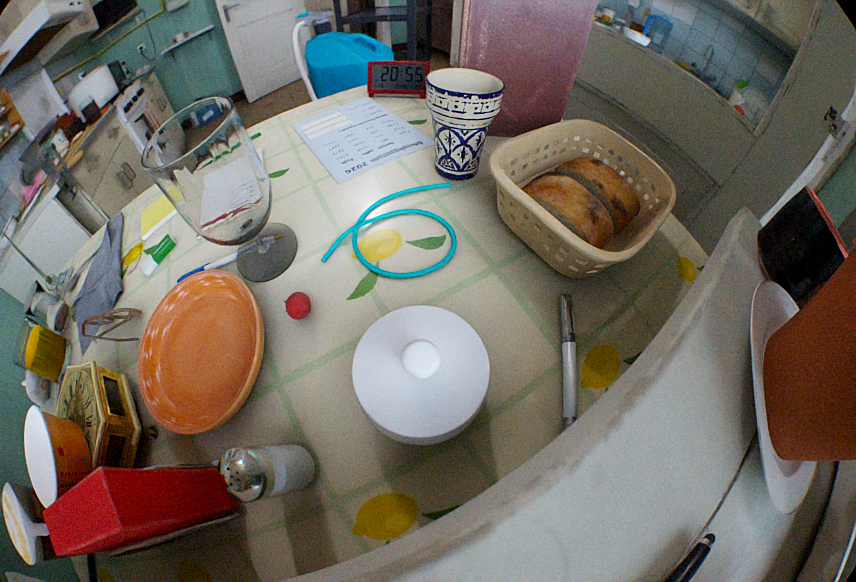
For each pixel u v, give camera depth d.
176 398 0.195
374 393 0.148
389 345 0.157
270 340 0.234
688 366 0.103
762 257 0.128
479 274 0.265
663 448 0.087
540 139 0.280
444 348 0.156
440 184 0.314
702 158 0.343
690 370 0.102
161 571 0.111
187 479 0.129
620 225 0.267
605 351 0.230
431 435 0.141
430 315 0.169
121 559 0.098
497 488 0.106
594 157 0.327
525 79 0.287
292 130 0.391
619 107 0.450
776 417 0.069
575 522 0.077
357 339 0.236
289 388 0.215
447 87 0.264
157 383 0.195
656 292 0.259
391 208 0.303
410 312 0.171
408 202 0.307
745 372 0.098
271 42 1.687
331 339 0.236
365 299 0.253
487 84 0.250
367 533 0.165
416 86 0.416
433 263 0.270
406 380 0.147
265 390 0.213
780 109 0.132
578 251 0.210
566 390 0.207
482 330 0.240
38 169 0.236
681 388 0.098
